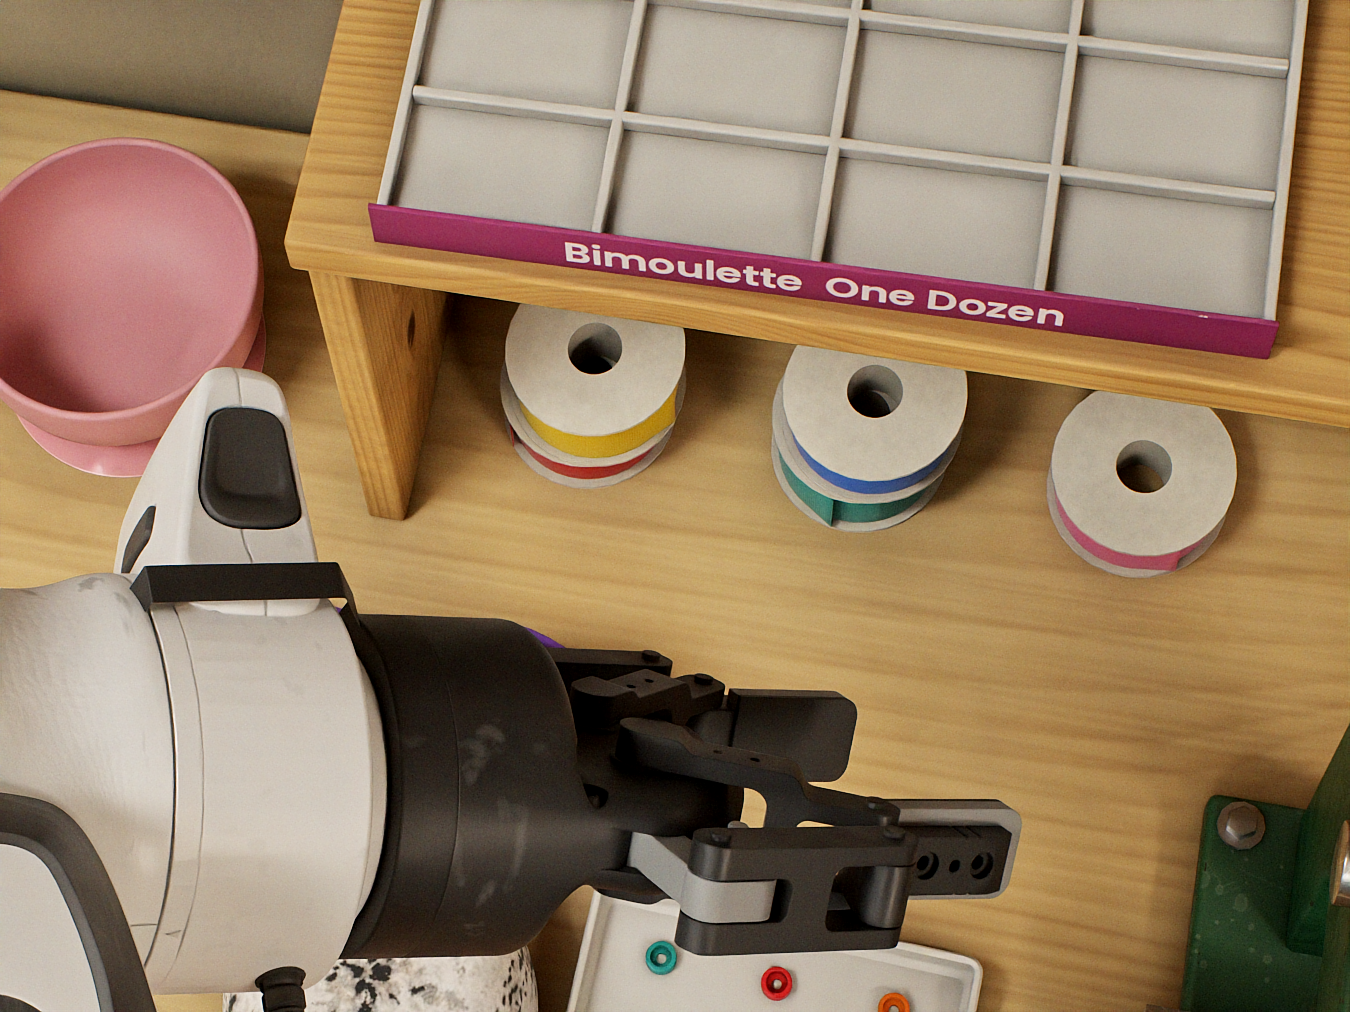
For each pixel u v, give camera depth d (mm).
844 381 1093
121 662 587
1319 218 922
